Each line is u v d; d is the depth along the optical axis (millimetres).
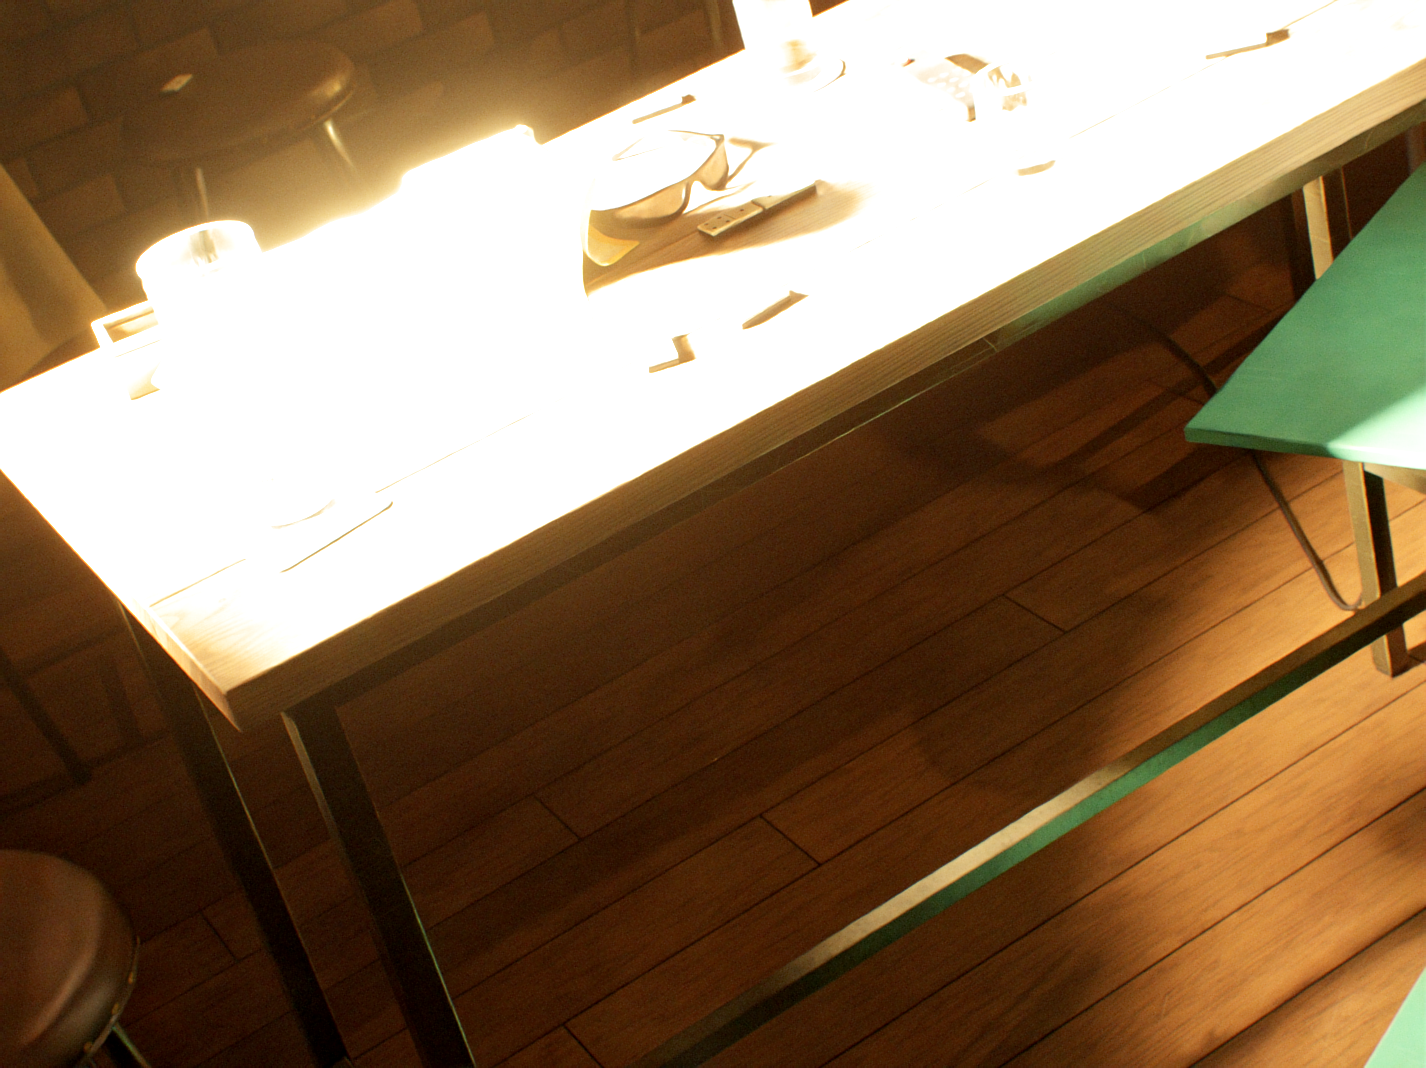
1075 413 3626
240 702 1560
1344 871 2666
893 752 3041
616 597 3515
